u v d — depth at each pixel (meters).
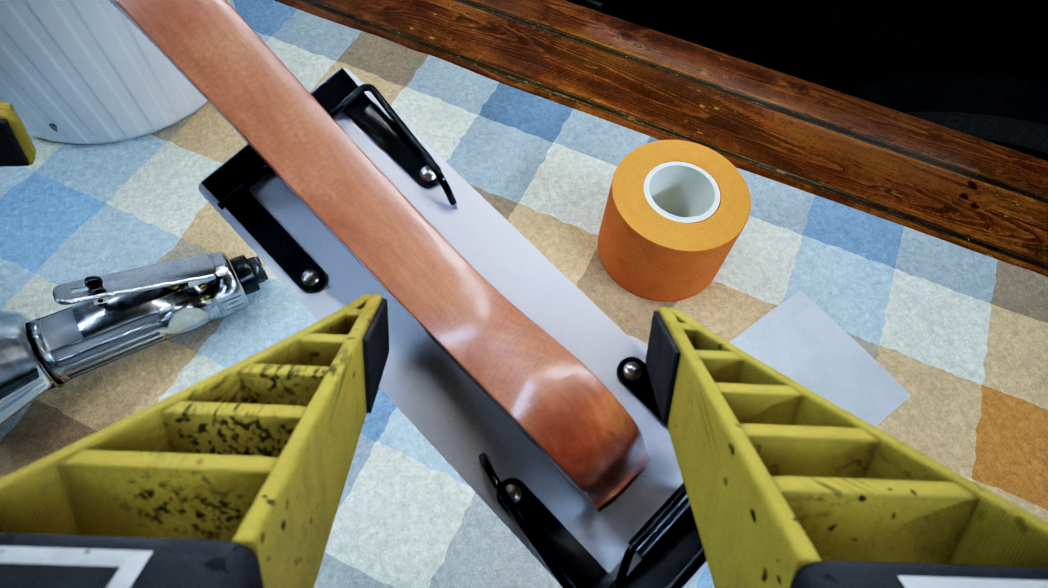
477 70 0.570
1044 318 0.464
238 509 0.087
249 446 0.098
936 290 0.474
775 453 0.099
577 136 0.533
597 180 0.511
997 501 0.085
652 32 0.604
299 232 0.163
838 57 0.690
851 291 0.470
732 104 0.562
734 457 0.094
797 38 0.696
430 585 0.364
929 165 0.537
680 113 0.555
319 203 0.141
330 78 0.168
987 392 0.435
